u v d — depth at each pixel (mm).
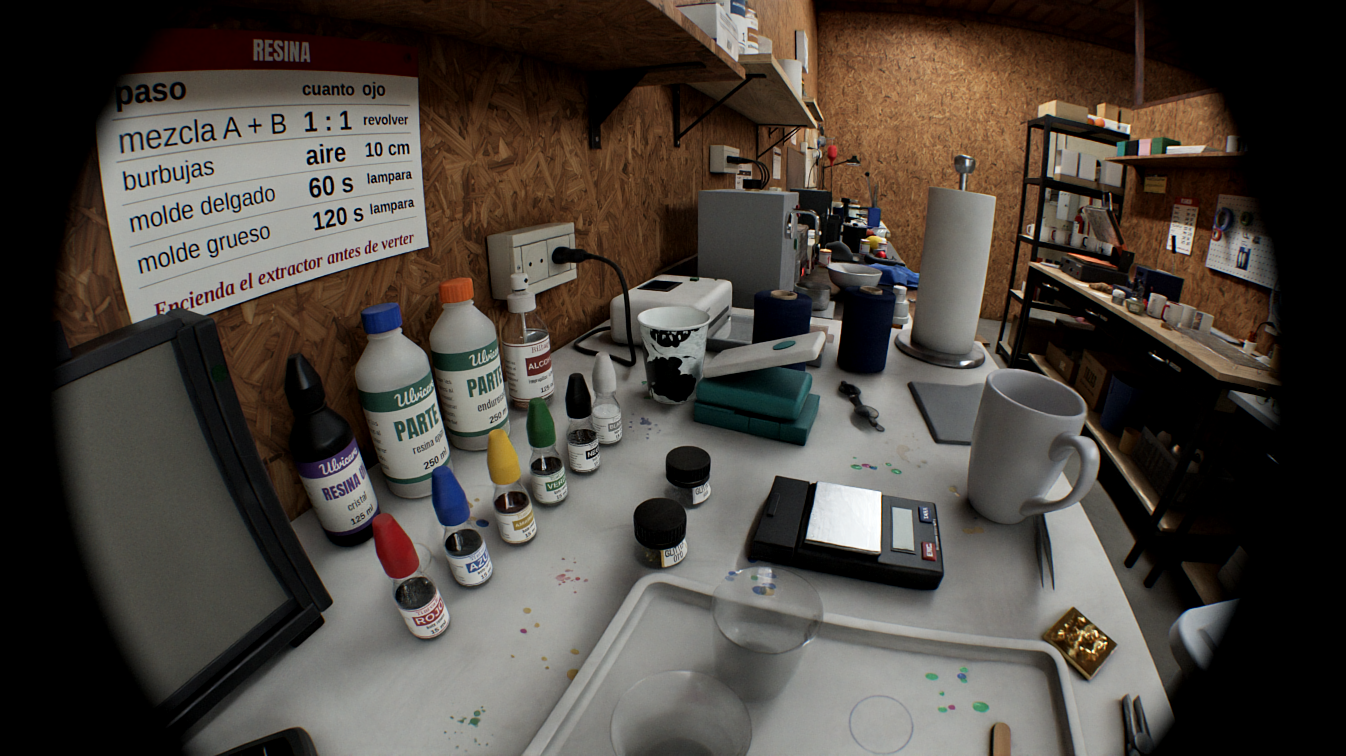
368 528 278
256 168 226
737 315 777
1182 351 954
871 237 1820
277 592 180
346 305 329
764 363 404
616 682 198
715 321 651
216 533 150
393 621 221
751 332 665
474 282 472
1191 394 912
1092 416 1775
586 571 274
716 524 315
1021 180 3377
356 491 268
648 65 544
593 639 226
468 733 165
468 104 406
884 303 509
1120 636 171
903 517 281
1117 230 1750
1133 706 129
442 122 382
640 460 390
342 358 332
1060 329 2602
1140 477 1280
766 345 442
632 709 184
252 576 167
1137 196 1845
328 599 207
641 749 164
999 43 2971
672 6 359
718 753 161
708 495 339
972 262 527
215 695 130
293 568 188
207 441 147
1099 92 2698
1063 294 1984
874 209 2291
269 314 263
